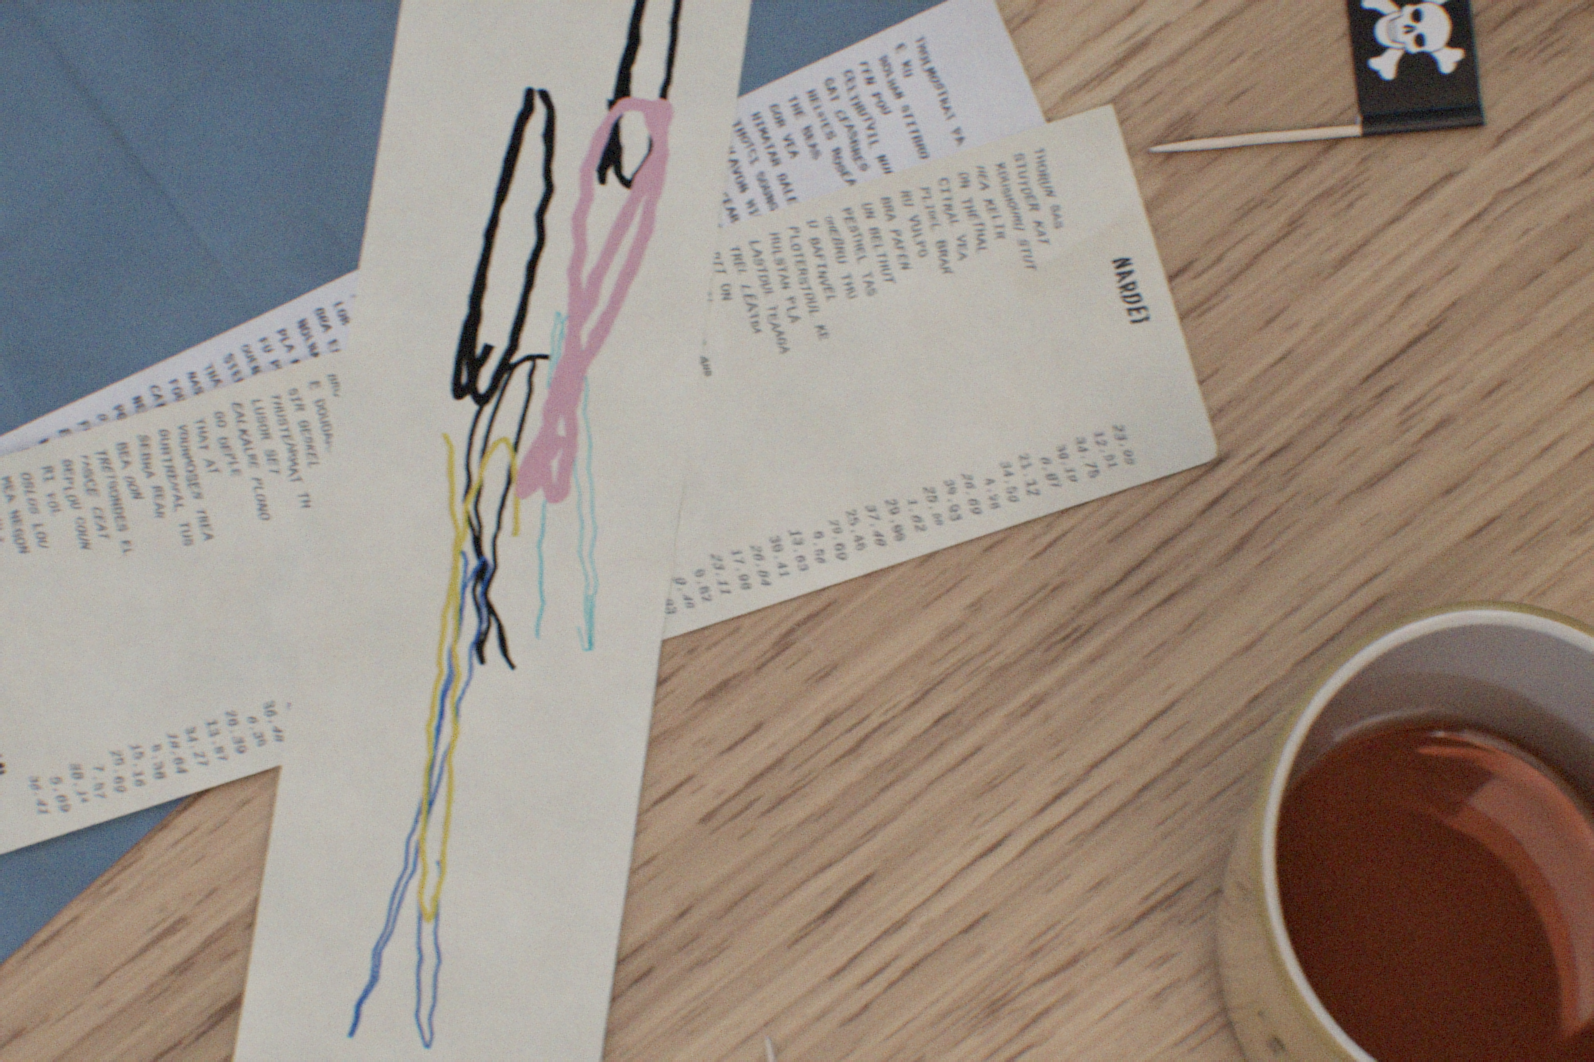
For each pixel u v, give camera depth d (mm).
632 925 824
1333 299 847
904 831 827
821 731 831
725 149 855
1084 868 825
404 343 847
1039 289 848
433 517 839
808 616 836
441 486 841
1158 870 824
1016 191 852
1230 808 826
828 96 857
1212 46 859
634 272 849
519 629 835
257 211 856
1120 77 858
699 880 826
